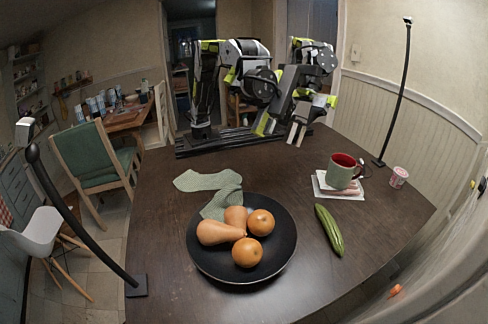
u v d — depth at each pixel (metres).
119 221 1.353
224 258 0.417
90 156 0.927
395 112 0.600
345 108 1.131
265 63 0.350
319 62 0.404
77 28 1.259
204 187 0.640
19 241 0.316
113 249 1.125
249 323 0.297
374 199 0.572
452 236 0.207
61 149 0.791
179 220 0.523
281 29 1.632
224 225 0.423
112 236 1.220
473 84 0.247
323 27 1.789
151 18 1.697
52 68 1.370
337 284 0.353
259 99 0.352
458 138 0.431
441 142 0.536
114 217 1.384
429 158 0.622
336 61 0.401
